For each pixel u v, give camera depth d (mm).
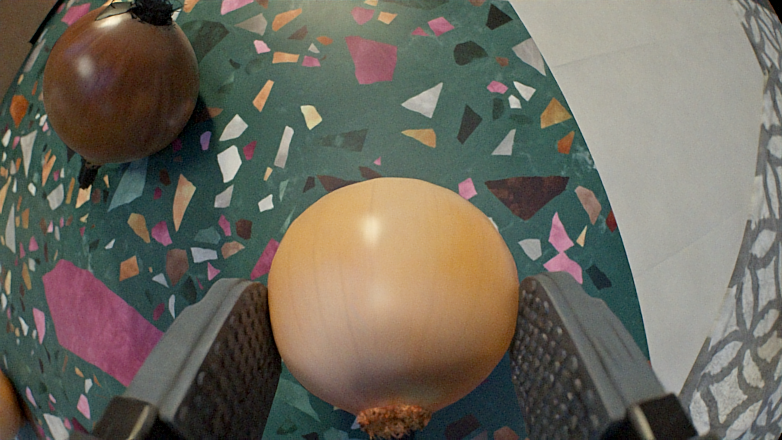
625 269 136
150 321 155
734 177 130
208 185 155
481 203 144
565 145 141
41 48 182
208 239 154
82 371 160
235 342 71
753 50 128
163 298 155
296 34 155
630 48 139
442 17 149
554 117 142
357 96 151
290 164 152
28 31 168
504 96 145
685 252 132
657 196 135
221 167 155
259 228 152
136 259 158
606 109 140
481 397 139
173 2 165
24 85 182
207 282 153
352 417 144
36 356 166
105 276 160
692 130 134
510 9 146
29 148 174
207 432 54
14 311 170
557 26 144
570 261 139
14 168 176
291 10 157
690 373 127
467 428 139
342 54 152
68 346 162
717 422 109
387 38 151
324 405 145
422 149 147
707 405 118
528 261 141
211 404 57
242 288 78
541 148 142
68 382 161
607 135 139
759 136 127
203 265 154
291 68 154
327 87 152
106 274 160
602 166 139
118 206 161
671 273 133
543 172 142
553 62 143
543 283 73
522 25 146
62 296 163
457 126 146
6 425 130
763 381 98
